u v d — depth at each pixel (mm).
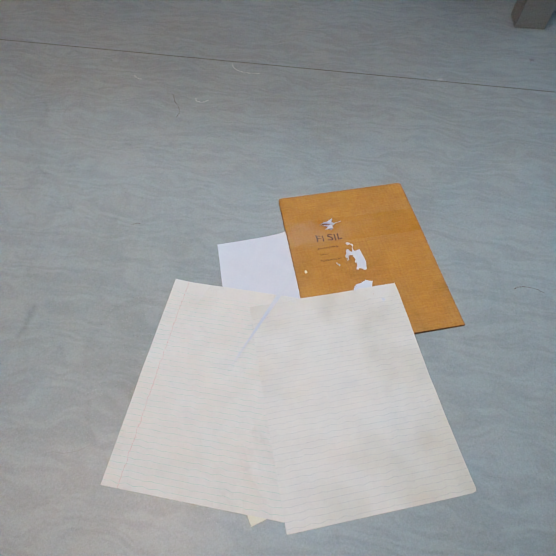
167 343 536
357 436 471
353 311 555
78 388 506
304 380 505
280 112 798
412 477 448
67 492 444
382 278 584
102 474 453
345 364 515
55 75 872
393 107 803
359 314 552
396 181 694
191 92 835
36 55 915
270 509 431
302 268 593
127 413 487
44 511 434
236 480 448
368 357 520
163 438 472
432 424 479
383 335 536
